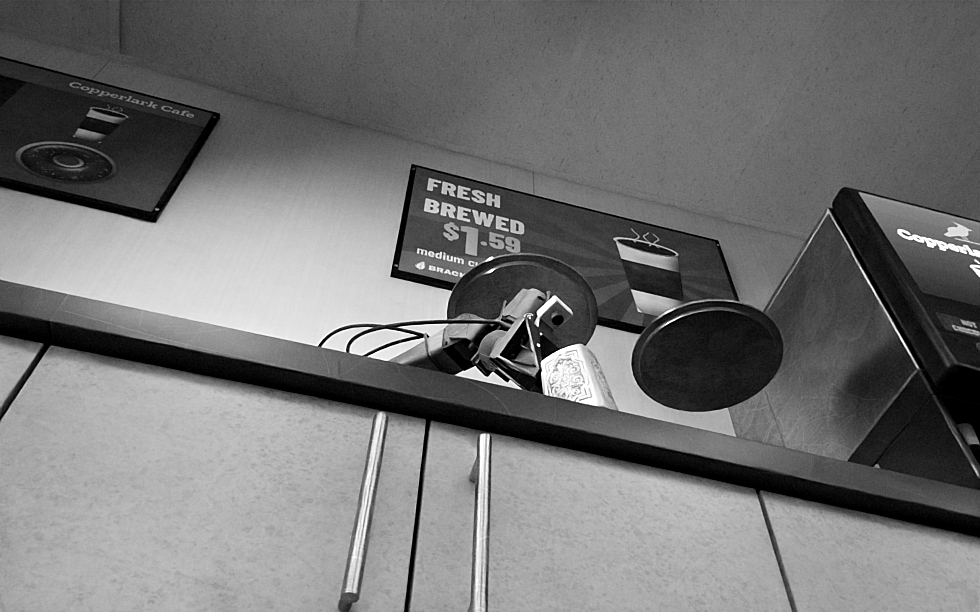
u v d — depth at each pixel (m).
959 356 1.154
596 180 2.626
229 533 0.590
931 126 2.511
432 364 1.305
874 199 1.487
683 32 2.349
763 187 2.637
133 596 0.539
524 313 1.221
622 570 0.657
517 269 1.319
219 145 2.234
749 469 0.759
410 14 2.328
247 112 2.403
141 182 1.993
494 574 0.622
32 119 2.066
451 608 0.591
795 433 1.464
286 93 2.471
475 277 1.335
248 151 2.251
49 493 0.578
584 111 2.490
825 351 1.431
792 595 0.686
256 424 0.668
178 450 0.631
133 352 0.685
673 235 2.500
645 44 2.369
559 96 2.460
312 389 0.708
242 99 2.451
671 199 2.663
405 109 2.493
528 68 2.414
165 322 0.700
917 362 1.208
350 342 1.267
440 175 2.400
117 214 1.907
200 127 2.244
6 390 0.632
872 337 1.314
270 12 2.332
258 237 1.981
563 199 2.524
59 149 2.004
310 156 2.317
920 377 1.188
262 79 2.447
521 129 2.526
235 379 0.702
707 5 2.305
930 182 2.622
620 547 0.673
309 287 1.892
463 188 2.380
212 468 0.627
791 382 1.513
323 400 0.706
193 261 1.854
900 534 0.774
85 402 0.642
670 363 1.433
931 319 1.212
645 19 2.328
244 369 0.695
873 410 1.272
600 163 2.591
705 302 1.364
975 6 2.303
